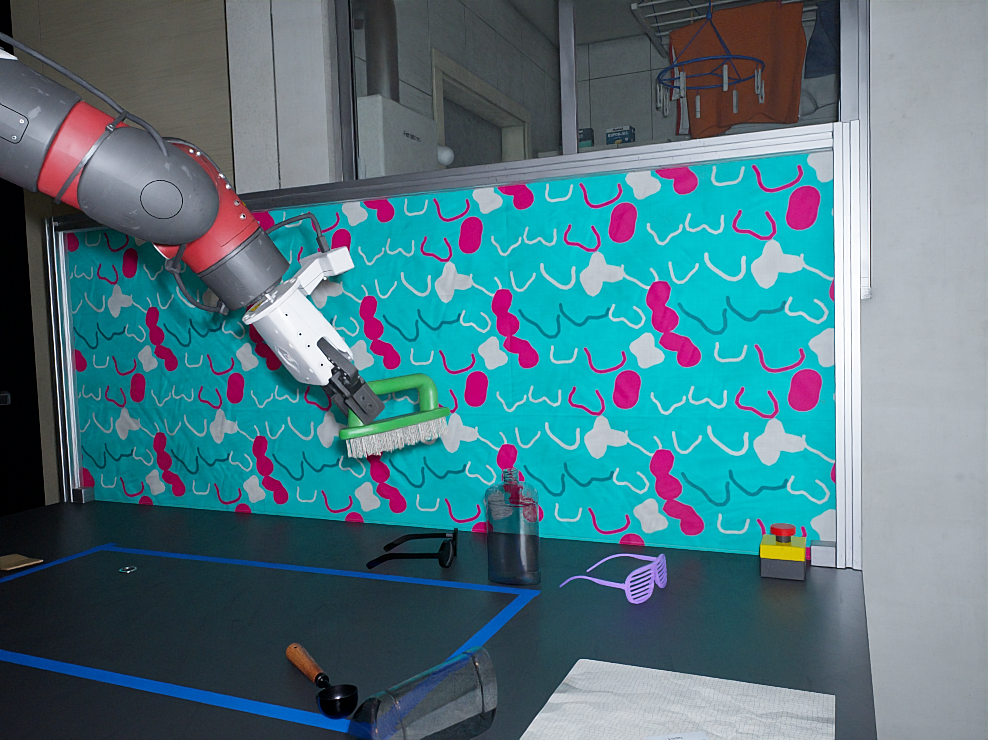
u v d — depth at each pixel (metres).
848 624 1.104
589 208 1.510
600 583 1.219
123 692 0.973
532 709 0.896
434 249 1.648
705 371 1.445
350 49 1.899
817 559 1.356
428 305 1.662
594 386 1.531
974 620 1.435
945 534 1.444
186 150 0.719
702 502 1.464
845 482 1.329
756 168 1.386
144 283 1.976
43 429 2.923
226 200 0.791
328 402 1.781
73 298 2.079
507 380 1.603
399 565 1.443
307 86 1.906
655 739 0.820
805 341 1.374
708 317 1.436
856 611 1.150
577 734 0.837
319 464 1.802
